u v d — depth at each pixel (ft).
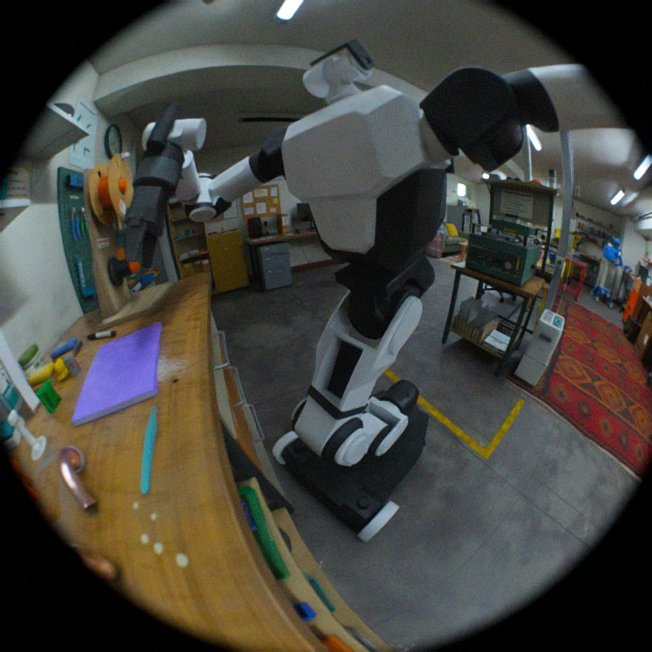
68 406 0.454
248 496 1.187
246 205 9.524
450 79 0.387
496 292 8.705
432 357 5.139
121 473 0.329
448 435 3.130
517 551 0.797
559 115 0.204
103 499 0.210
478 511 1.726
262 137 7.580
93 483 0.235
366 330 1.587
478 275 4.047
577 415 2.311
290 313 7.741
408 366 4.941
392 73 2.959
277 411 3.961
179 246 8.605
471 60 1.577
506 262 3.365
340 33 1.577
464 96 0.400
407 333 1.467
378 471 2.317
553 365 3.917
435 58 1.952
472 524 1.571
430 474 2.542
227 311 8.184
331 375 1.720
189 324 1.223
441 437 3.126
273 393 4.401
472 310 4.773
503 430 2.874
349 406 1.469
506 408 3.299
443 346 5.493
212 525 0.294
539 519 1.061
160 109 2.724
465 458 2.634
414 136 0.624
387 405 2.713
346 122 0.657
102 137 1.477
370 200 0.883
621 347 3.165
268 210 10.191
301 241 11.861
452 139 0.578
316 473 2.292
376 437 2.269
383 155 0.678
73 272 1.445
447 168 0.982
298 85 2.989
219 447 0.531
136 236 0.686
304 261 12.458
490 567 0.792
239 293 9.904
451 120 0.498
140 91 1.285
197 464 0.450
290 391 4.455
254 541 0.314
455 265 4.539
